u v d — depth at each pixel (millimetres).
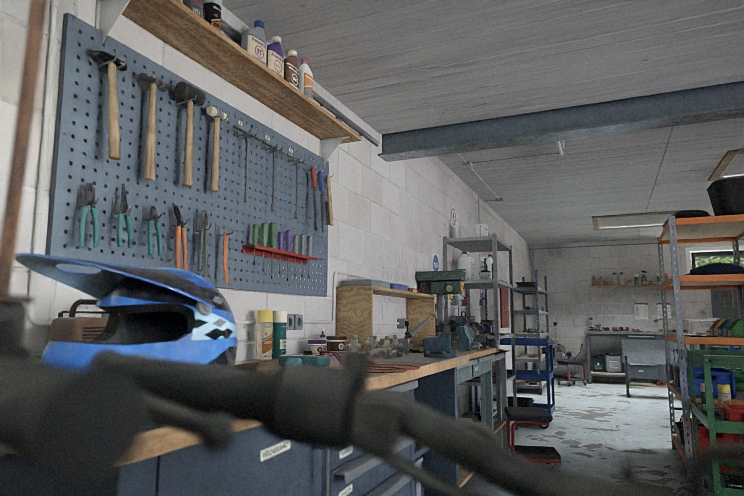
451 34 2335
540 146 4569
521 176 5513
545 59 2557
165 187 1803
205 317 940
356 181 3253
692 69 2664
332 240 2931
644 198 6491
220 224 2049
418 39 2377
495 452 321
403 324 3736
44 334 1421
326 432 320
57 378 175
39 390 178
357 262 3211
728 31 2322
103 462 178
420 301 3899
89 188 1495
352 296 2888
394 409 319
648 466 3975
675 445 4313
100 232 1564
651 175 5476
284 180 2476
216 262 2018
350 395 331
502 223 7824
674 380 4414
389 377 1626
